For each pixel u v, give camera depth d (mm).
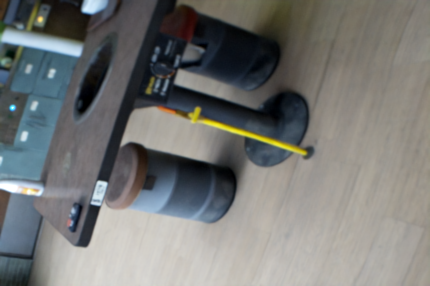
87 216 1160
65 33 3659
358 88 1261
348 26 1297
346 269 1277
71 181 1352
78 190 1263
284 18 1620
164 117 2597
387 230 1152
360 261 1231
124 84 1063
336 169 1348
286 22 1607
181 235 2220
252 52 1595
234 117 1525
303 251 1456
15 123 3967
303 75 1507
